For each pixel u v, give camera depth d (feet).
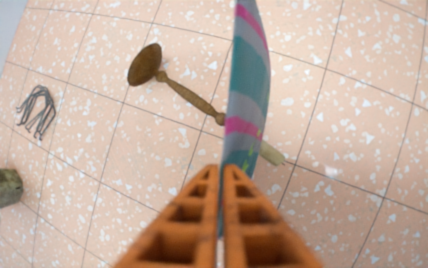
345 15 0.838
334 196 0.842
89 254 1.100
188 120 0.984
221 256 0.940
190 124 0.982
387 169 0.793
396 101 0.788
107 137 1.077
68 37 1.161
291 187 0.883
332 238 0.838
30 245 1.218
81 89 1.123
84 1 1.145
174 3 1.013
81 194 1.111
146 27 1.043
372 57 0.812
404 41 0.776
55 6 1.204
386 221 0.786
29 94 1.179
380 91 0.805
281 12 0.901
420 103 0.761
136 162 1.037
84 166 1.108
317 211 0.856
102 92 1.090
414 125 0.767
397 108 0.787
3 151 1.286
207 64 0.970
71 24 1.160
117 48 1.077
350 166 0.831
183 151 0.987
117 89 1.070
